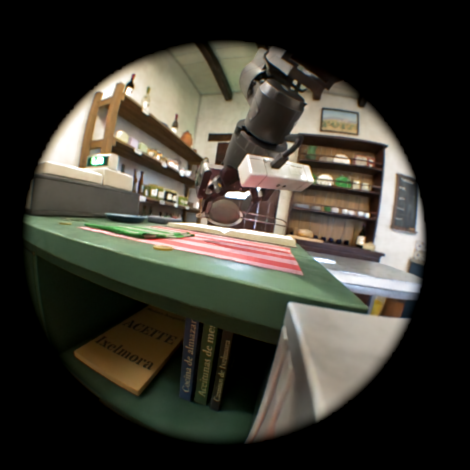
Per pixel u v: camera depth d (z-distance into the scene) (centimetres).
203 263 17.8
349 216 190.4
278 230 237.6
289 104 16.5
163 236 29.4
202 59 178.6
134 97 146.5
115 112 104.2
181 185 255.7
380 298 204.2
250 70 19.6
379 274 91.7
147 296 20.3
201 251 23.3
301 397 5.2
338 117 200.4
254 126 19.4
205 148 259.2
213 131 253.3
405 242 189.7
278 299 13.3
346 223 209.3
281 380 8.2
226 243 34.9
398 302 173.1
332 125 204.0
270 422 7.8
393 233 194.2
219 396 29.7
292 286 14.4
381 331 7.8
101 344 40.1
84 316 41.5
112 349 39.4
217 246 29.5
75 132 106.3
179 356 43.9
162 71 167.6
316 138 193.6
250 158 17.7
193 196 271.2
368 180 196.7
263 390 25.6
